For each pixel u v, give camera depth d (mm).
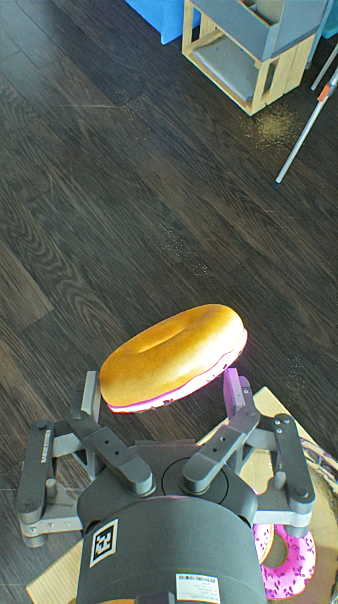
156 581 168
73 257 1727
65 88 2037
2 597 1319
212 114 2001
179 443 258
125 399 296
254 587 181
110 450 245
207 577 171
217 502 226
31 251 1733
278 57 1826
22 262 1715
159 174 1877
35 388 1542
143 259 1731
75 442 272
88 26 2183
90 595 177
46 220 1784
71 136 1939
